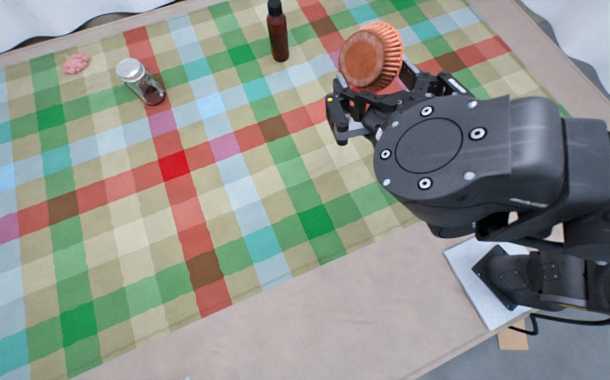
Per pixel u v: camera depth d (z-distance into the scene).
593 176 0.099
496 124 0.096
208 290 0.434
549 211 0.106
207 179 0.496
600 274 0.213
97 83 0.565
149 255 0.451
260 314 0.424
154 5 0.633
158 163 0.506
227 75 0.574
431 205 0.110
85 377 0.394
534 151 0.086
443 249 0.459
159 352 0.406
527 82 0.575
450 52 0.600
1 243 0.455
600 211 0.107
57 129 0.528
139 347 0.408
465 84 0.572
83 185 0.491
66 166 0.502
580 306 0.289
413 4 0.648
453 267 0.441
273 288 0.437
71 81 0.566
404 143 0.123
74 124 0.532
